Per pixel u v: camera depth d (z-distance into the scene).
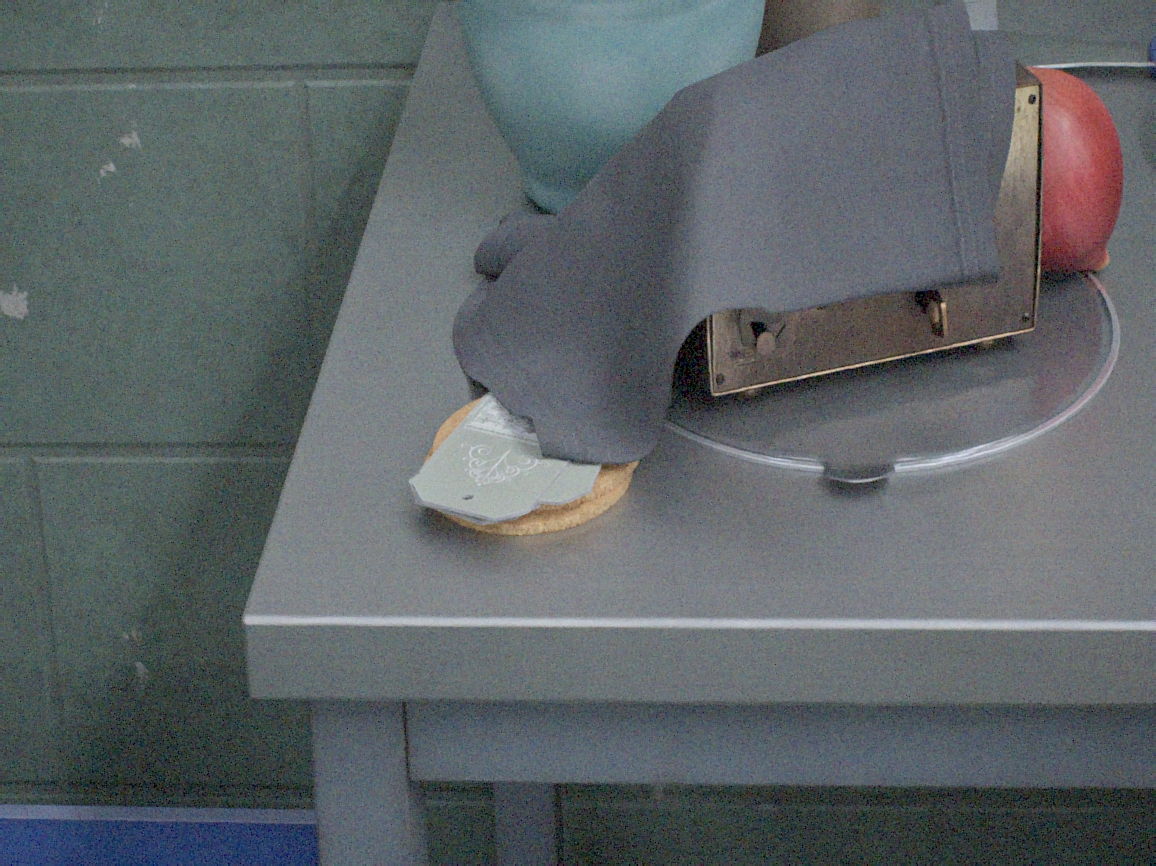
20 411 1.760
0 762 1.851
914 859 1.812
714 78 1.143
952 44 1.143
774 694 1.049
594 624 1.046
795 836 1.814
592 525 1.102
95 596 1.801
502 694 1.060
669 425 1.162
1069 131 1.209
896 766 1.078
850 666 1.042
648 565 1.075
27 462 1.772
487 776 1.096
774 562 1.073
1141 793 1.780
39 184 1.705
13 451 1.770
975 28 1.393
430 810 1.833
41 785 1.854
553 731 1.086
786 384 1.187
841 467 1.122
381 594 1.067
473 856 1.842
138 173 1.697
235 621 1.798
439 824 1.836
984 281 1.154
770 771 1.084
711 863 1.827
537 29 1.272
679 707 1.077
